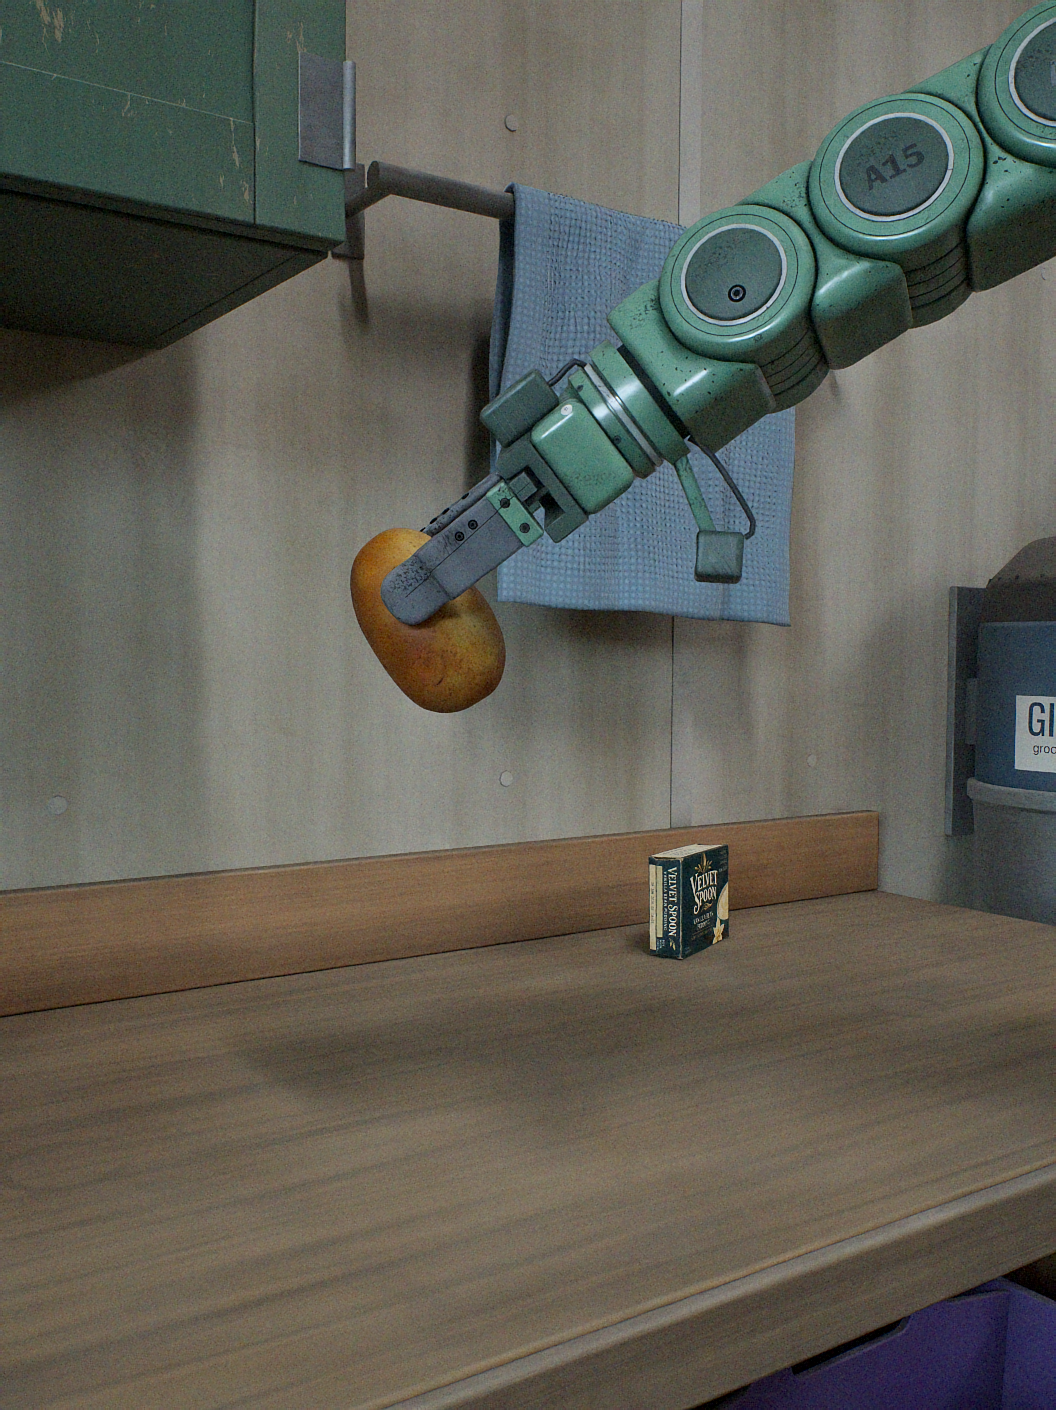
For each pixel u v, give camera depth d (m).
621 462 0.616
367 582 0.658
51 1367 0.489
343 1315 0.528
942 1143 0.719
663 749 1.318
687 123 1.302
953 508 1.561
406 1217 0.620
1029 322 1.631
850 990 1.040
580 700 1.256
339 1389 0.476
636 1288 0.553
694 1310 0.539
